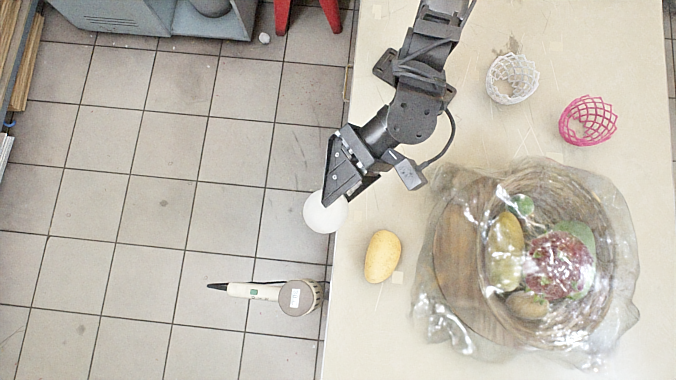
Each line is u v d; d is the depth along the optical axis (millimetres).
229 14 1762
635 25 906
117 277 1611
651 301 788
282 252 1626
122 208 1667
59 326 1575
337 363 770
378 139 548
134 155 1712
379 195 834
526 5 918
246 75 1779
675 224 818
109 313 1584
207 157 1706
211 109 1749
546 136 856
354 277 802
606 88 876
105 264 1622
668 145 850
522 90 857
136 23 1674
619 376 761
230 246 1632
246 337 1563
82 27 1747
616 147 850
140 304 1590
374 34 906
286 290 794
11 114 1752
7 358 1553
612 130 857
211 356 1550
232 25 1752
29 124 1742
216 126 1733
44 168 1703
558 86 878
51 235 1648
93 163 1705
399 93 456
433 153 850
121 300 1593
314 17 1832
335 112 1742
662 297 789
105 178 1692
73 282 1608
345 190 558
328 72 1778
